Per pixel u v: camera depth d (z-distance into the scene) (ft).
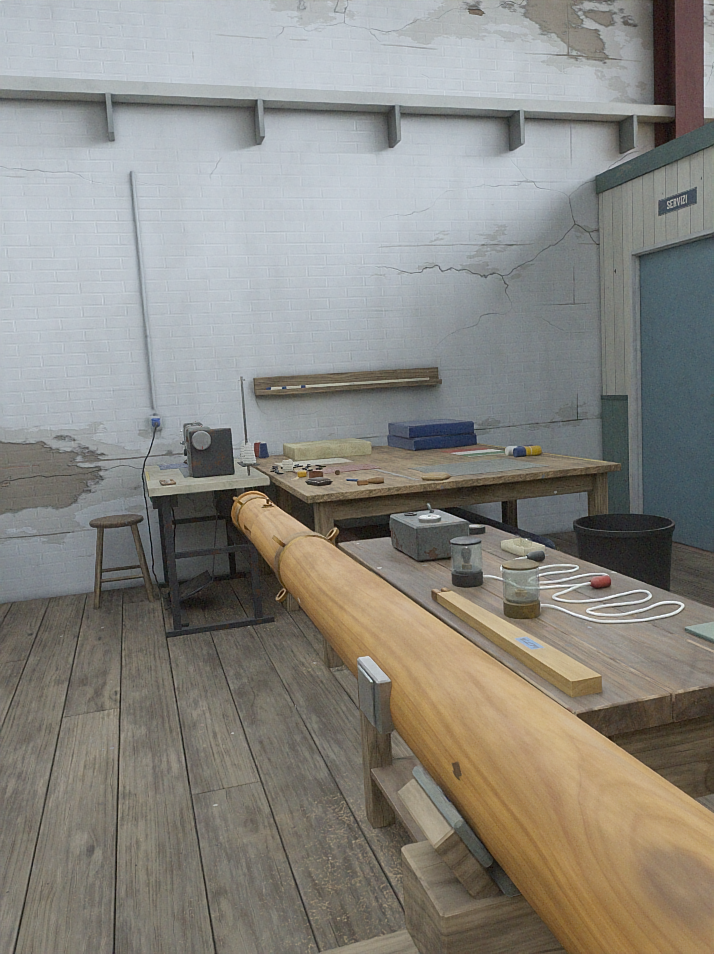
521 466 12.312
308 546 4.547
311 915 5.990
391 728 2.719
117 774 8.408
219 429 13.472
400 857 6.647
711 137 14.903
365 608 3.284
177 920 6.028
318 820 7.281
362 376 17.290
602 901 1.507
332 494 10.700
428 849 2.301
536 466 12.172
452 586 5.391
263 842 6.983
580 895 1.566
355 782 7.928
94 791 8.068
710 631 4.120
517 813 1.837
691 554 16.337
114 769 8.514
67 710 10.191
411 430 15.892
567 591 5.051
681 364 16.692
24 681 11.338
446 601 4.873
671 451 17.266
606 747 1.902
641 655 3.912
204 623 13.609
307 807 7.515
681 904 1.379
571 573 5.540
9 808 7.834
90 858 6.904
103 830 7.335
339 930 5.808
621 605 4.737
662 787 1.708
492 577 5.499
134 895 6.359
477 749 2.094
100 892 6.424
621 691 3.498
